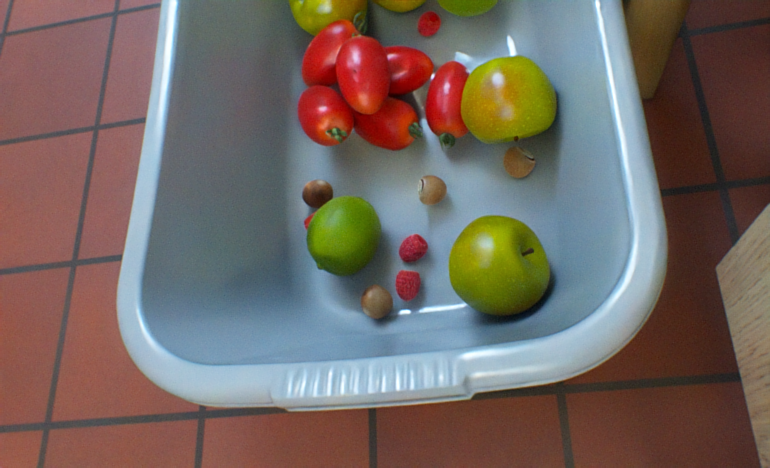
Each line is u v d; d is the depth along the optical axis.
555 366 0.321
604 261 0.387
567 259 0.477
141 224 0.417
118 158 0.653
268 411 0.525
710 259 0.497
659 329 0.486
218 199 0.488
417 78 0.573
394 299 0.534
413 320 0.520
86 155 0.663
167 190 0.440
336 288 0.548
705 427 0.455
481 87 0.493
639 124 0.374
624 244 0.356
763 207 0.503
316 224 0.509
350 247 0.504
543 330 0.371
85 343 0.583
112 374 0.566
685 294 0.491
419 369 0.332
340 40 0.567
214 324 0.435
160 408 0.545
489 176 0.557
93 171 0.653
